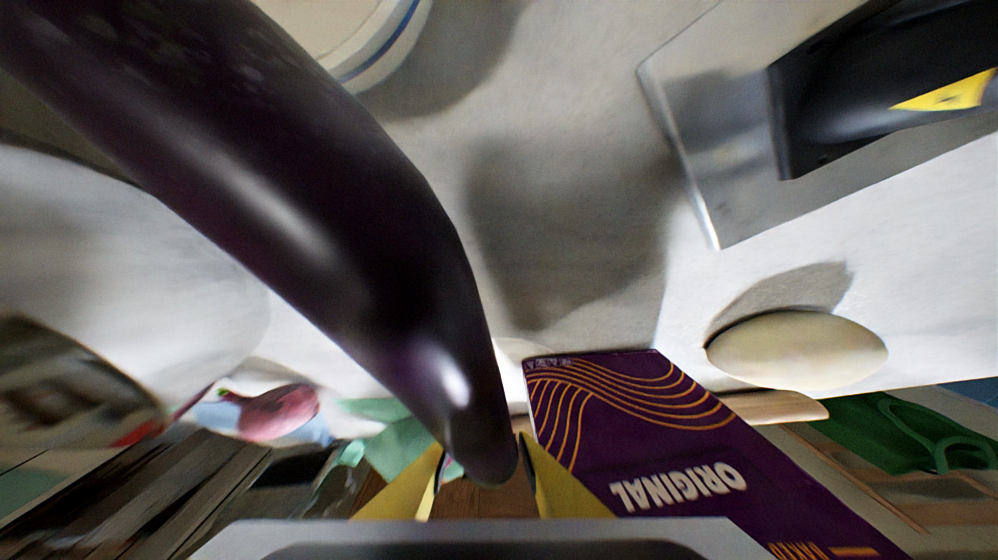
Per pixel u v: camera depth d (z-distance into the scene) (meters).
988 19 0.060
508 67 0.099
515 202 0.136
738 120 0.105
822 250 0.157
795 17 0.085
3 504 0.703
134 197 0.083
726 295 0.182
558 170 0.125
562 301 0.186
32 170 0.065
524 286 0.176
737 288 0.178
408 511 0.059
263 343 0.220
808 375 0.162
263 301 0.124
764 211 0.131
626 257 0.160
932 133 0.108
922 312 0.195
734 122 0.105
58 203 0.064
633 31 0.093
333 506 0.320
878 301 0.187
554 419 0.161
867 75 0.080
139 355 0.070
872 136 0.105
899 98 0.078
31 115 0.109
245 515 0.308
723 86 0.097
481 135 0.115
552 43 0.095
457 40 0.094
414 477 0.073
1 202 0.056
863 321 0.202
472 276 0.053
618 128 0.113
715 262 0.162
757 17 0.085
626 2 0.088
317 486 0.315
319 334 0.211
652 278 0.171
